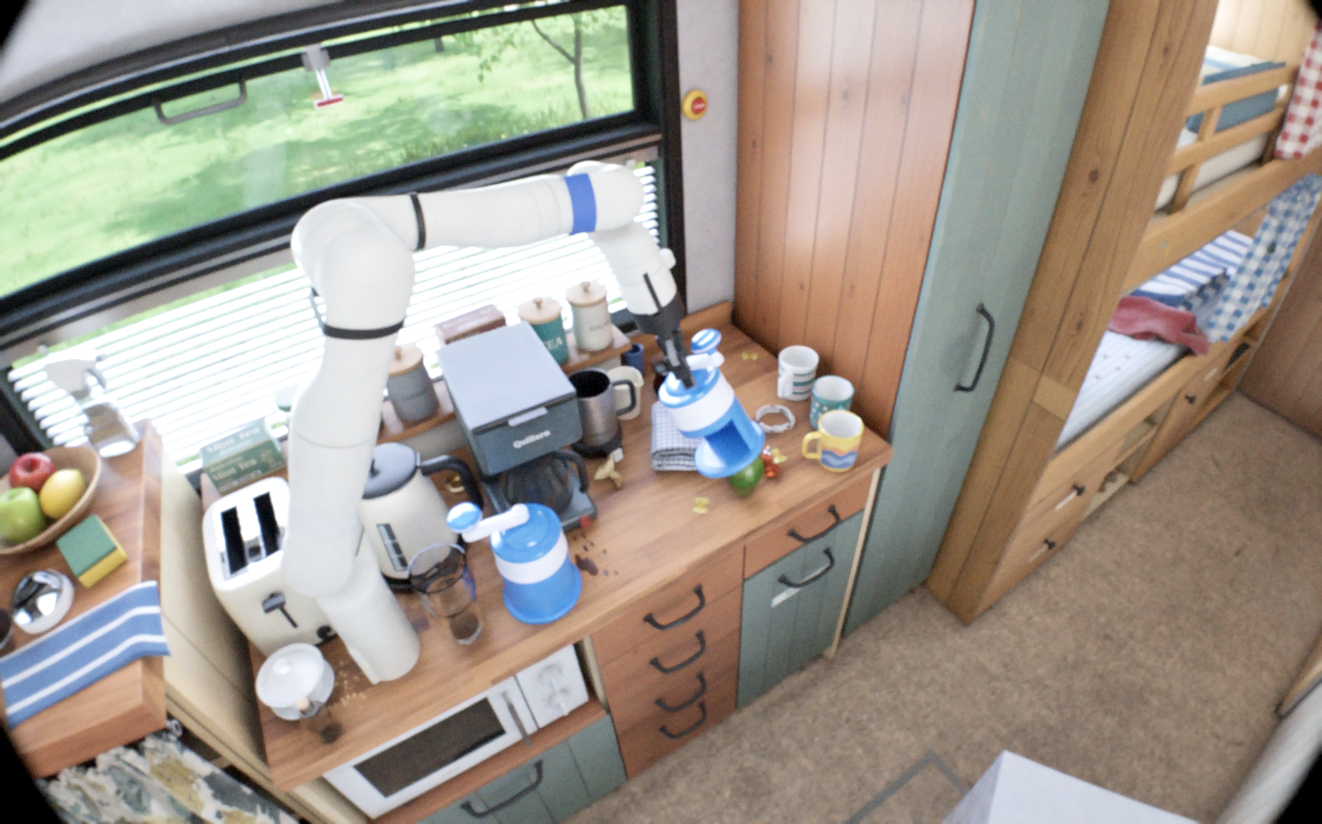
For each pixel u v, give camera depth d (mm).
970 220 1057
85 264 914
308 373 1202
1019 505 1586
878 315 1227
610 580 1090
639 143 1287
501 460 1000
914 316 1156
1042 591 2005
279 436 1212
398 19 945
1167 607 1913
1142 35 962
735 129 1388
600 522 1188
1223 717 1616
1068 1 901
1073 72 1001
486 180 1161
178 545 965
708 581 1221
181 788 723
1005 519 1644
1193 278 2013
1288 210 1580
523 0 1027
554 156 1208
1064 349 1325
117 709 631
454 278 1247
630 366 1484
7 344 855
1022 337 1407
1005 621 1935
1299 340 2370
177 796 719
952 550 1869
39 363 919
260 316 1099
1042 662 1820
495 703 1111
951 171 972
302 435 655
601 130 1289
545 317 1261
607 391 1234
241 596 881
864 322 1268
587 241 1388
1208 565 2015
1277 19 1929
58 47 679
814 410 1322
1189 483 2298
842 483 1256
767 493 1222
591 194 731
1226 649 1775
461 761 1156
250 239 997
